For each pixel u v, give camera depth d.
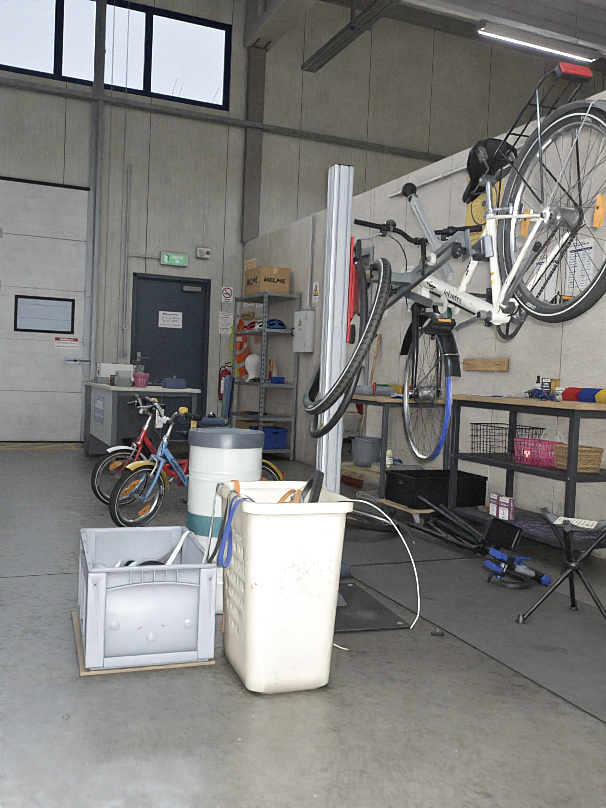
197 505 3.004
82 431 9.198
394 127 10.773
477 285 5.324
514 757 1.947
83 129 9.127
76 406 9.176
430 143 11.017
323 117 10.339
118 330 9.331
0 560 3.645
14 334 8.861
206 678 2.361
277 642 2.250
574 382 4.444
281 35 9.469
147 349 9.609
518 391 4.896
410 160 10.900
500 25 7.774
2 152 8.789
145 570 2.379
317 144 10.324
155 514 4.548
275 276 8.286
